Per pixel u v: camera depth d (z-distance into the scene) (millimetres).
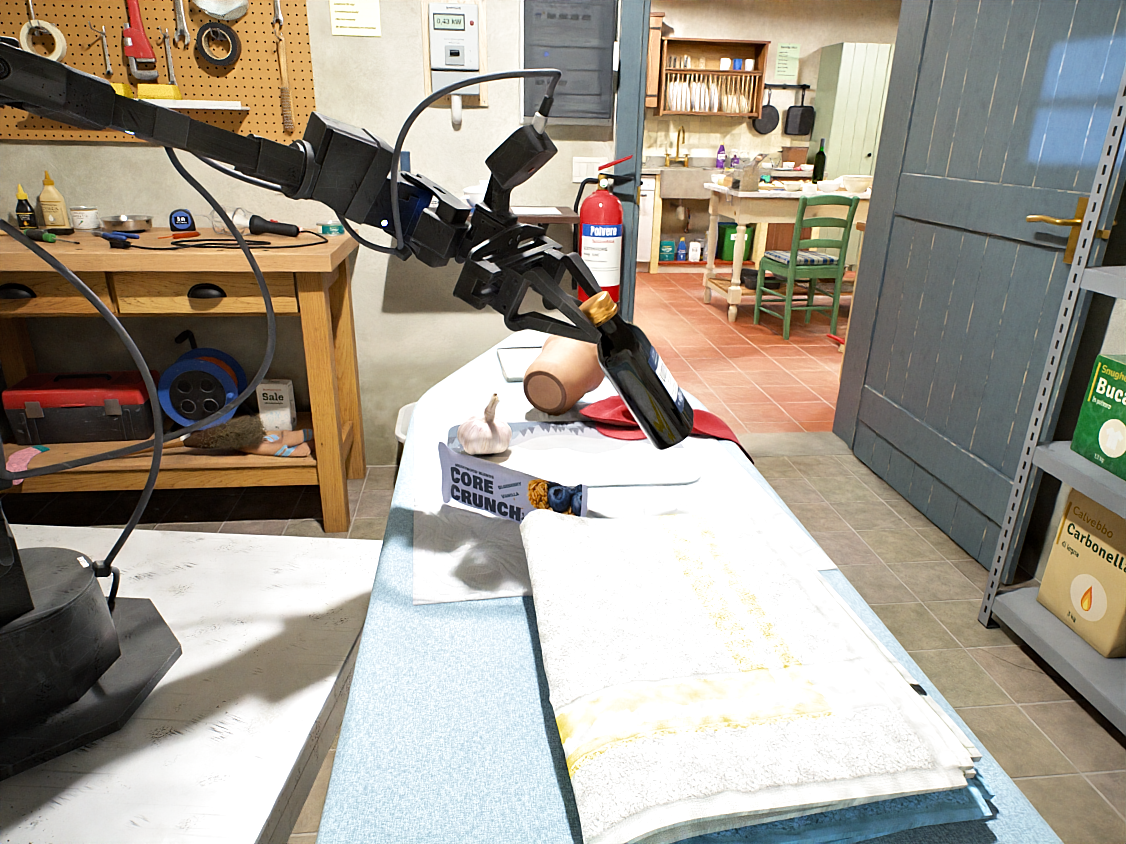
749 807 346
